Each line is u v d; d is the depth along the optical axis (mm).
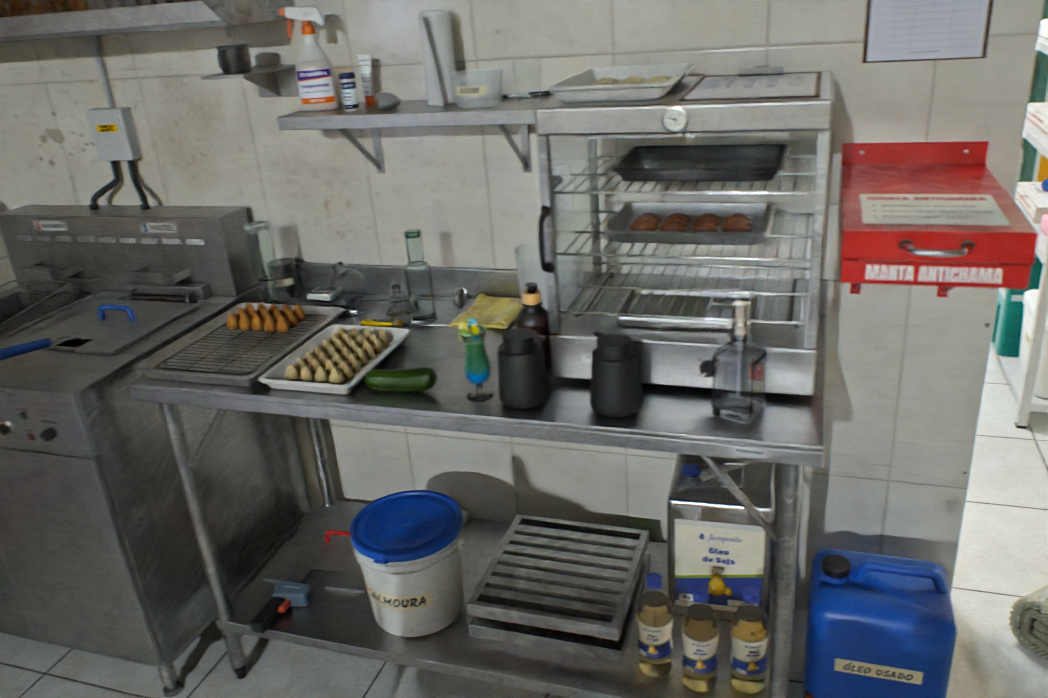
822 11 1725
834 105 1788
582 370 1682
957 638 2179
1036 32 1626
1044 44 3053
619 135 1518
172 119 2315
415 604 1996
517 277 2143
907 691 1819
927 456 2033
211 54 2198
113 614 2061
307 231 2325
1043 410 3044
